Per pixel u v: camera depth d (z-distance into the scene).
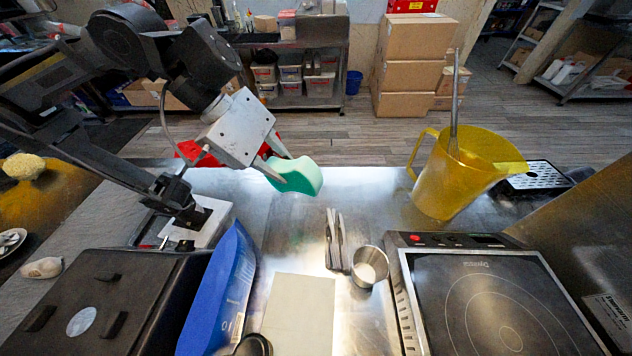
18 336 0.293
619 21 2.063
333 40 1.847
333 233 0.557
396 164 1.882
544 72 2.817
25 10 2.048
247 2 2.264
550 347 0.337
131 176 0.442
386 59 1.995
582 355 0.330
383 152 1.997
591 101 2.579
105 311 0.312
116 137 2.241
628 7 2.070
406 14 2.009
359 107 2.586
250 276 0.474
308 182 0.411
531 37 2.814
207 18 2.170
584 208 0.391
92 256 0.370
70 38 0.246
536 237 0.479
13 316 0.469
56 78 0.269
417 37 1.847
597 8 2.171
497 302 0.381
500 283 0.403
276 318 0.457
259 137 0.376
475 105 2.566
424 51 1.935
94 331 0.296
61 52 0.251
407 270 0.426
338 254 0.534
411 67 2.004
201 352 0.314
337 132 2.235
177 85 0.282
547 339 0.344
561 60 2.555
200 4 2.286
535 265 0.424
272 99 2.371
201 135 0.320
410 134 2.186
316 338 0.432
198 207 0.582
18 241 0.590
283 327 0.446
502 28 4.348
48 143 0.324
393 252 0.481
